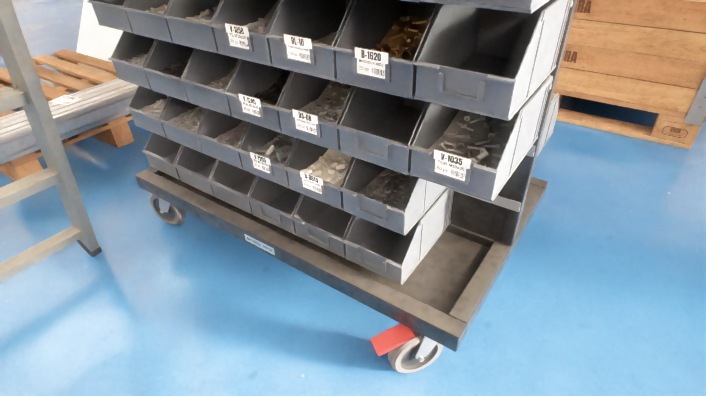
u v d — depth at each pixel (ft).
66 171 3.274
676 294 3.627
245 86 3.034
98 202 4.897
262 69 3.116
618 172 5.183
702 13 4.842
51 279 3.921
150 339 3.368
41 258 3.702
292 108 2.803
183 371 3.135
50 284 3.871
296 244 3.265
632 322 3.404
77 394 3.007
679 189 4.869
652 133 5.726
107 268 4.023
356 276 2.981
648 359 3.137
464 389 2.978
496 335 3.332
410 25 2.559
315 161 3.212
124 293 3.765
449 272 3.087
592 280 3.775
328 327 3.426
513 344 3.263
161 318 3.533
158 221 4.588
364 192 2.889
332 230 3.348
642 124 6.205
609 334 3.318
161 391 3.012
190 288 3.796
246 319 3.507
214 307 3.616
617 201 4.709
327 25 2.827
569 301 3.590
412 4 2.650
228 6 2.707
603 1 5.310
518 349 3.227
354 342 3.307
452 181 2.211
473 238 3.338
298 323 3.464
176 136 3.632
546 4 2.233
